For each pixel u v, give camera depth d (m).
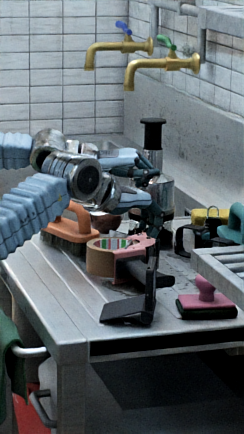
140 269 1.985
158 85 3.059
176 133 2.944
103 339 1.785
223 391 2.132
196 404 2.076
